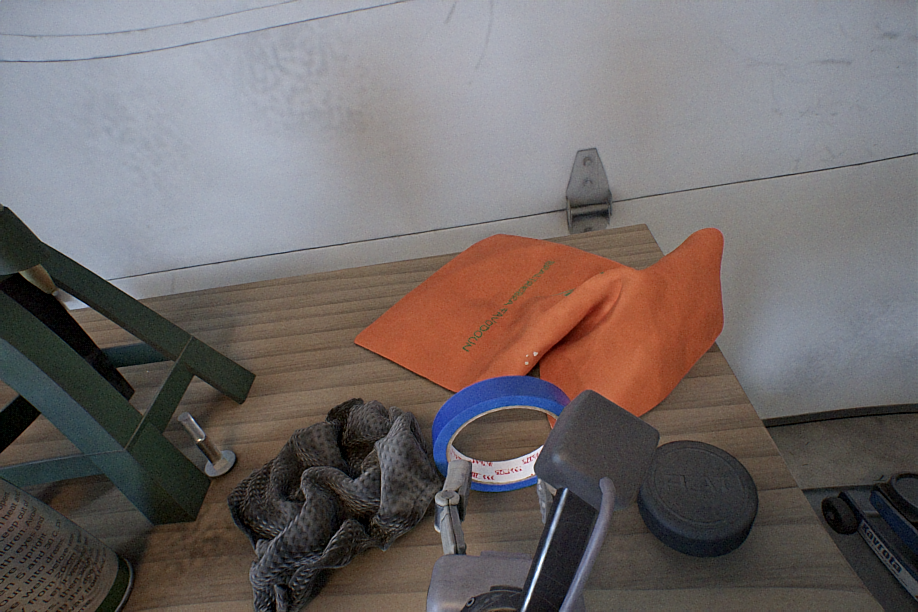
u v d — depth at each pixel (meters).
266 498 0.362
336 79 0.637
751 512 0.289
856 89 0.658
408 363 0.476
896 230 0.790
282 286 0.626
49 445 0.477
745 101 0.663
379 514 0.316
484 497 0.363
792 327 0.912
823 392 1.022
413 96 0.652
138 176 0.711
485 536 0.341
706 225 0.779
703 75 0.642
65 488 0.433
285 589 0.317
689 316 0.411
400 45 0.615
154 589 0.350
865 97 0.665
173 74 0.629
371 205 0.746
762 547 0.307
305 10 0.587
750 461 0.351
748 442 0.362
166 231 0.767
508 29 0.606
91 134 0.673
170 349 0.424
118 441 0.355
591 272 0.533
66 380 0.338
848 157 0.714
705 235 0.452
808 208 0.763
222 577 0.348
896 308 0.888
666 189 0.740
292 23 0.596
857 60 0.637
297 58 0.621
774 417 1.068
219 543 0.369
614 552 0.319
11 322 0.324
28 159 0.695
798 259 0.821
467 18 0.598
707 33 0.612
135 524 0.393
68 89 0.640
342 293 0.593
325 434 0.385
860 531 0.885
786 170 0.725
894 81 0.656
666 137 0.692
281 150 0.693
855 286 0.857
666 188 0.739
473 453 0.393
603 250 0.574
